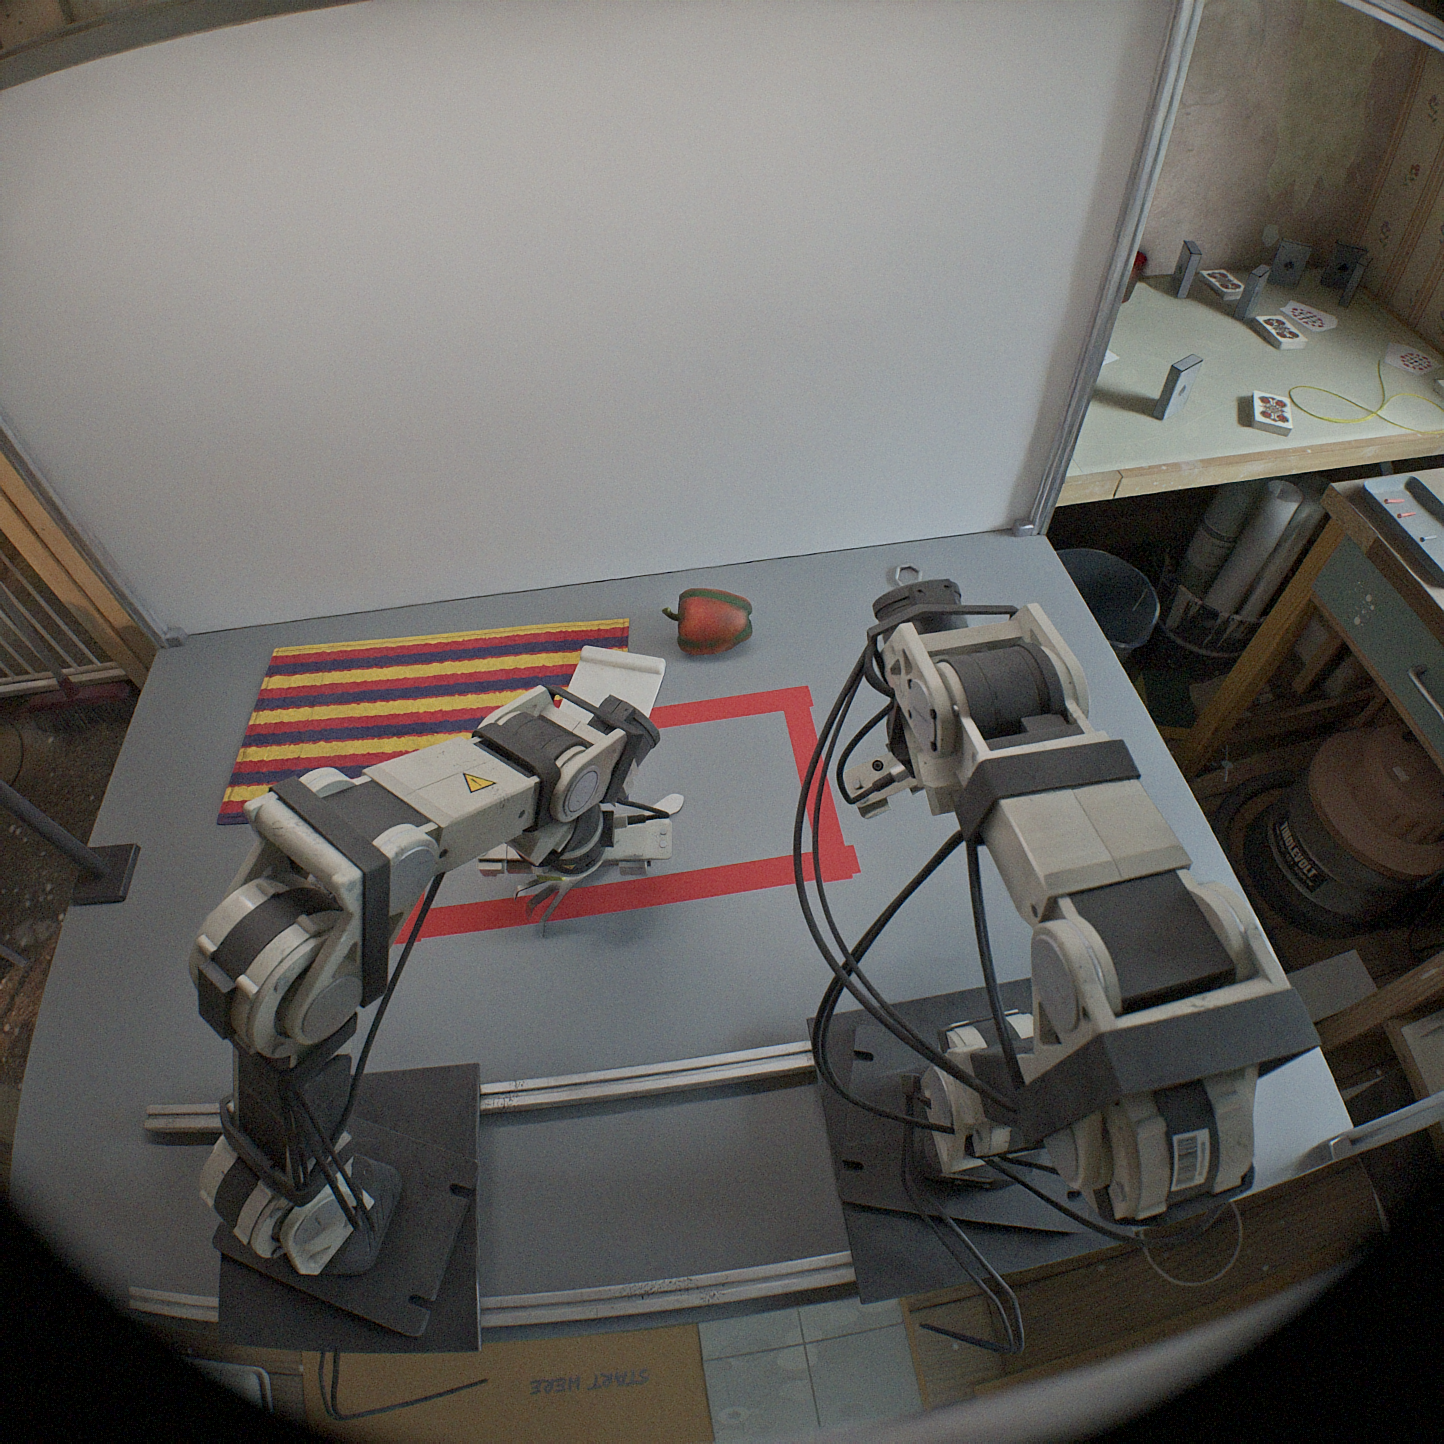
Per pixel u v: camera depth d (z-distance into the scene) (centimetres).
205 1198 43.5
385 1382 102.1
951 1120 46.9
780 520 98.6
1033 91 65.2
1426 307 137.6
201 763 86.3
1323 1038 123.5
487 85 60.1
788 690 89.4
